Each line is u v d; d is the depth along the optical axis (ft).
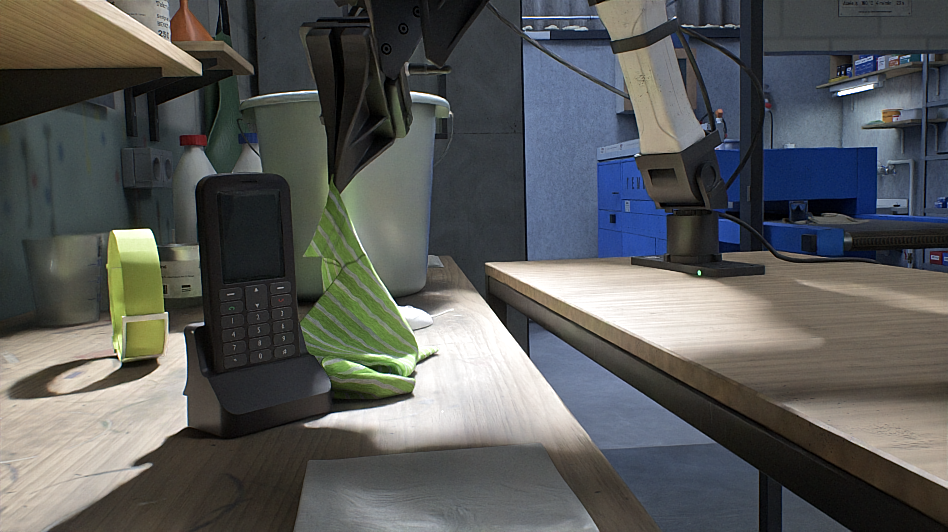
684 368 1.613
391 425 1.638
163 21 3.233
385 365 1.970
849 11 10.410
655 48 2.988
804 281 2.795
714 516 8.383
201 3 6.975
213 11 7.425
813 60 20.855
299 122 3.364
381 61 1.918
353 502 1.132
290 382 1.703
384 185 3.442
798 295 2.455
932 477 0.939
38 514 1.221
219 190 1.628
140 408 1.824
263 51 8.920
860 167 12.904
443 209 9.655
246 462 1.434
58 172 3.942
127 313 2.176
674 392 1.679
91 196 4.351
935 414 1.181
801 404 1.254
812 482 1.188
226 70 5.437
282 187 1.742
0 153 3.376
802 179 12.835
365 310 2.064
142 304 2.192
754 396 1.339
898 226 10.267
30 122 3.661
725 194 3.206
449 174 9.645
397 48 1.935
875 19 10.461
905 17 10.495
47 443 1.579
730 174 12.724
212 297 1.619
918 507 0.961
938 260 16.069
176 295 3.474
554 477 1.238
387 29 1.920
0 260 3.345
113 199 4.681
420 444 1.509
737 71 20.702
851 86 19.245
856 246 9.389
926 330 1.835
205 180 1.611
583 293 2.637
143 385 2.049
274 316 1.728
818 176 12.855
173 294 3.474
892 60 17.905
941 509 0.923
